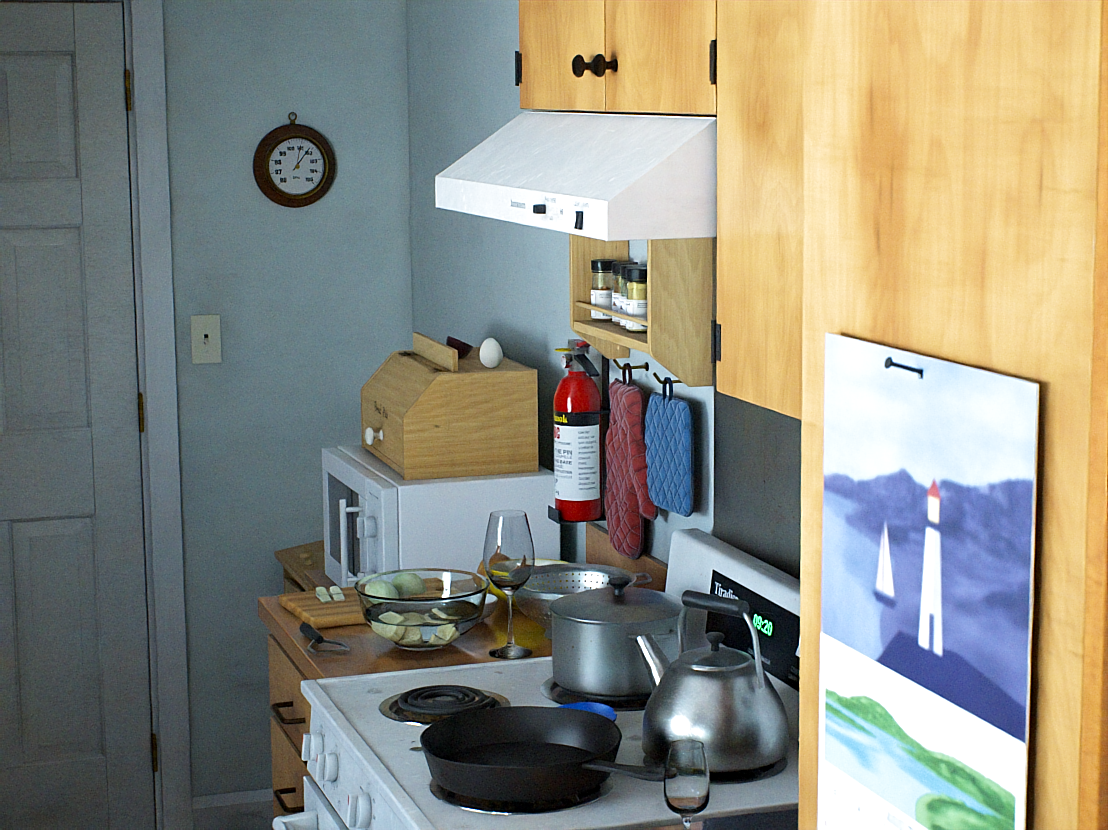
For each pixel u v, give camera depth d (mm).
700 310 3369
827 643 1519
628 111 2782
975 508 1309
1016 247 1265
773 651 3013
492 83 4443
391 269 5154
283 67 5002
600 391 3912
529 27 3152
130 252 4950
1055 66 1213
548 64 3079
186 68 4931
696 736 2753
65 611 5024
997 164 1280
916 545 1385
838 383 1481
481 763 2786
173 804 5155
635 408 3613
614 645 3085
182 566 5079
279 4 4978
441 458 3992
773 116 2350
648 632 3090
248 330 5064
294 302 5090
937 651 1365
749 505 3282
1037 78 1232
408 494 3930
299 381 5121
